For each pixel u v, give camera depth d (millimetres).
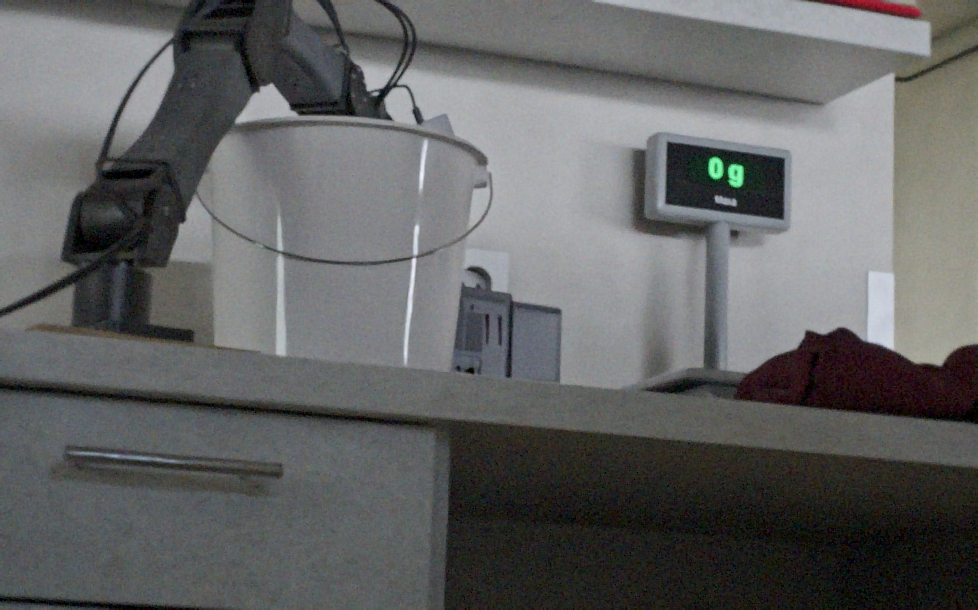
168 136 2097
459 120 2793
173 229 2031
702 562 2792
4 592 1808
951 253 7285
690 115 2907
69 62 2630
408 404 1920
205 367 1863
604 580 2742
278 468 1857
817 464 2125
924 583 2681
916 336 7423
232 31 2196
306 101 2431
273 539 1892
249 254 2223
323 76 2386
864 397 2077
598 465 2190
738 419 2028
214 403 1893
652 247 2860
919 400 2091
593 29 2709
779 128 2951
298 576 1895
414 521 1938
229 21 2213
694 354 2858
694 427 2011
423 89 2782
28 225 2585
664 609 2764
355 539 1917
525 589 2705
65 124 2618
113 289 1972
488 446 2088
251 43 2196
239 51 2190
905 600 2714
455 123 2790
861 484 2258
